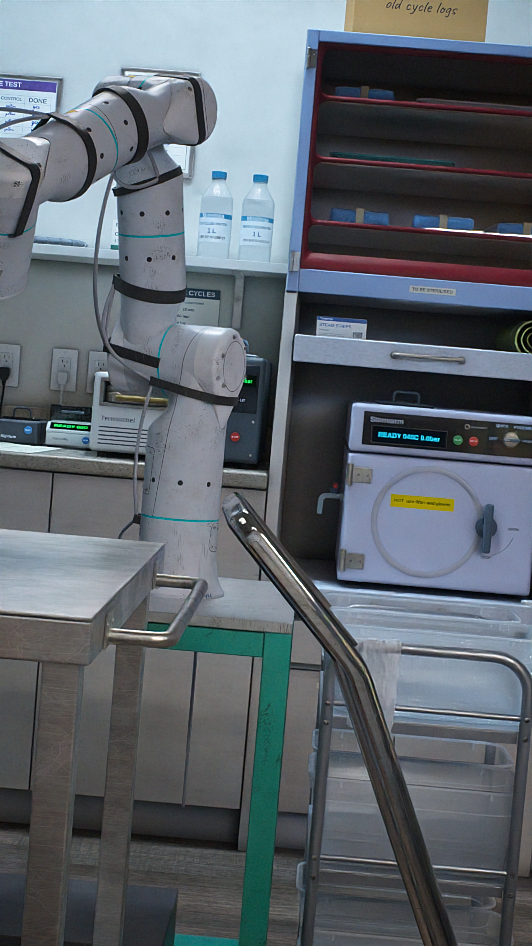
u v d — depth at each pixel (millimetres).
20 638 1482
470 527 3856
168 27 4419
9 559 1858
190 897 3525
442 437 3844
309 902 2471
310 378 4436
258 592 2678
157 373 2546
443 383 4426
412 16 3978
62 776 1520
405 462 3853
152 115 2342
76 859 3727
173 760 3890
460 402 4428
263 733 2373
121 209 2513
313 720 3883
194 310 4452
